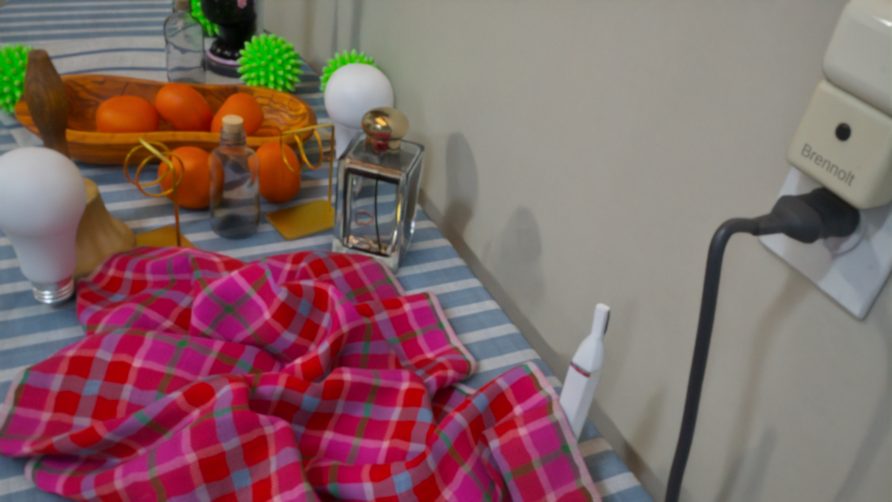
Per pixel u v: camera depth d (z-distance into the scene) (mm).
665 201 496
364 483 435
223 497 423
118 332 502
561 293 616
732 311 461
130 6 1026
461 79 706
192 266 533
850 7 330
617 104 522
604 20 521
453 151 742
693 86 460
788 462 442
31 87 521
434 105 762
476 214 721
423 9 750
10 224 489
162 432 442
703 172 464
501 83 646
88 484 423
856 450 401
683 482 525
